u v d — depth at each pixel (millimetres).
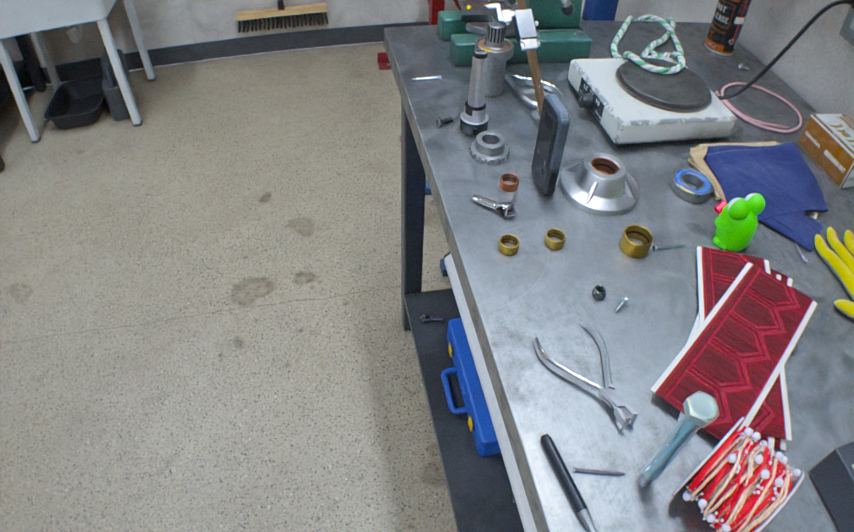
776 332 608
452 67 1009
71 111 2526
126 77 2408
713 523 448
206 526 1302
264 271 1872
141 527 1285
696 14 1318
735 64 1093
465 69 1006
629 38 1136
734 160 802
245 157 2284
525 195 775
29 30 1987
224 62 2833
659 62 937
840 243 709
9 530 1237
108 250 1914
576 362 596
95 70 2736
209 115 2493
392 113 2521
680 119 838
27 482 1330
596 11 1501
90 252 1905
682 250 714
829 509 474
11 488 1313
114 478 1365
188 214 2048
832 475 471
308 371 1622
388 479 1413
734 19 1059
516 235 722
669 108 848
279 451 1451
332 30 2895
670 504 490
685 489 500
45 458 1382
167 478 1378
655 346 612
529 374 585
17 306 1727
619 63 948
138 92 2637
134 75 2754
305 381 1599
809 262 708
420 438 1494
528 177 802
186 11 2647
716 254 693
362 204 2106
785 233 735
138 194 2119
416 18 2944
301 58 2860
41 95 2641
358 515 1346
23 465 1361
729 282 661
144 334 1681
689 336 614
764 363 578
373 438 1489
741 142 893
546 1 995
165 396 1541
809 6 965
